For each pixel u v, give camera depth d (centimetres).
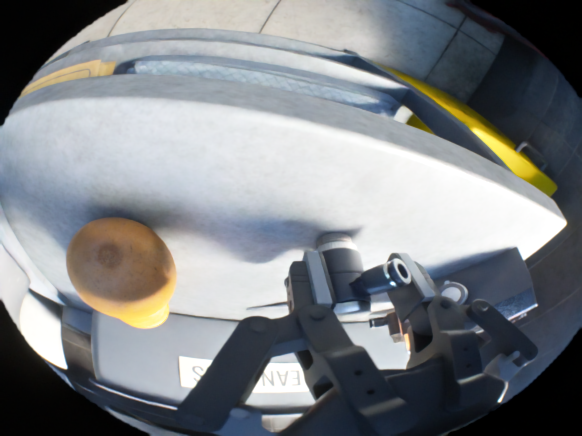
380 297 23.8
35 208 10.7
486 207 13.2
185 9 50.0
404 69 80.0
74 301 27.7
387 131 10.7
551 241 50.7
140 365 19.2
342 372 5.9
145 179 10.2
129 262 9.5
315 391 7.3
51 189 9.7
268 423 39.1
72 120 6.9
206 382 5.4
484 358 7.7
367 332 30.2
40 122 6.2
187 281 18.6
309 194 11.6
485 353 7.7
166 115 7.8
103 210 11.5
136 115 7.6
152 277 9.8
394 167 10.5
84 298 8.4
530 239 17.7
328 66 36.9
